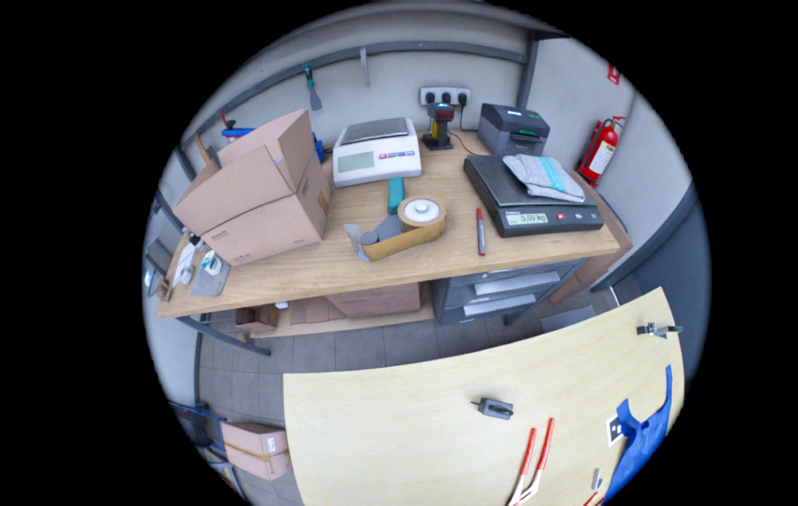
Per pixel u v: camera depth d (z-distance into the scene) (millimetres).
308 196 364
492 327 1230
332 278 376
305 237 399
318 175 428
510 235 418
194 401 735
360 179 516
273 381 1024
